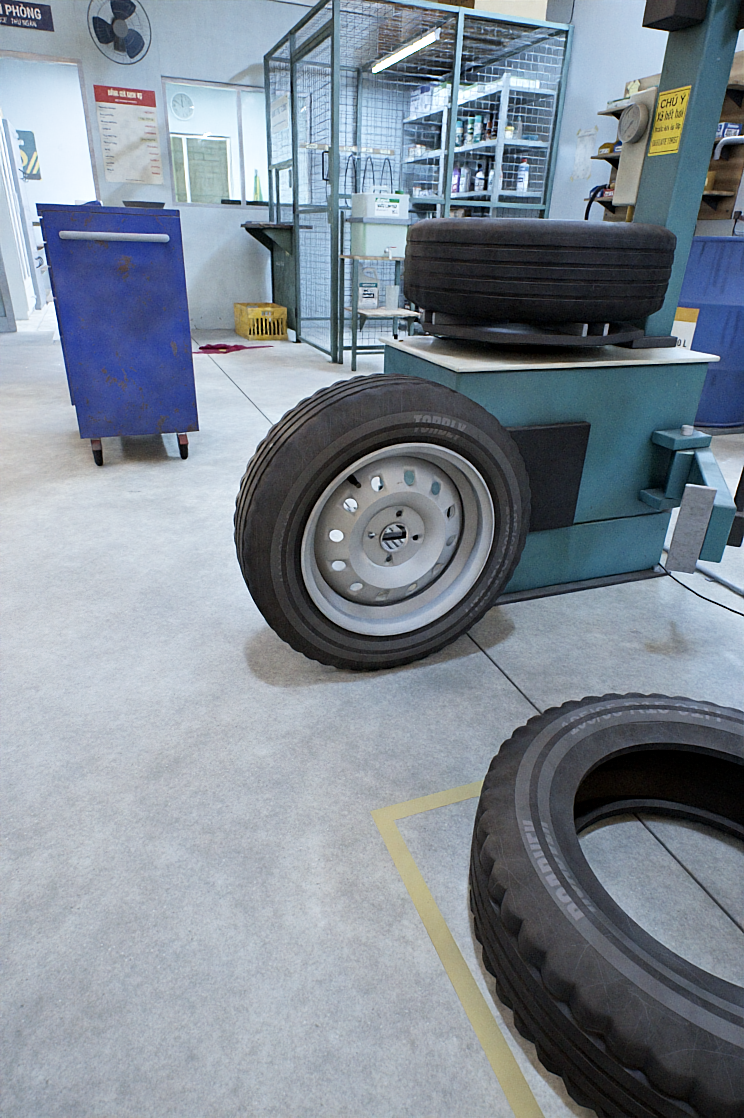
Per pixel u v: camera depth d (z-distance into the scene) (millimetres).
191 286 6226
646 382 1613
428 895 951
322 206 6213
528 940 714
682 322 3260
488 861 812
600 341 1445
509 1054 769
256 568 1209
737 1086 589
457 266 1397
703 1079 596
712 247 3072
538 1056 740
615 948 683
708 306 3157
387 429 1167
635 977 658
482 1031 790
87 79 5317
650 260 1374
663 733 1018
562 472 1604
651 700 1060
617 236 1315
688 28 1497
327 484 1188
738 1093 586
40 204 2161
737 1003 652
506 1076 749
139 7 5244
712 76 1501
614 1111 663
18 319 6580
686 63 1513
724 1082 590
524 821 830
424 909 931
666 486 1692
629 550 1844
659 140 1610
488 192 4958
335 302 4759
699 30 1472
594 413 1596
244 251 6260
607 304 1373
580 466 1617
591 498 1710
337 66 4144
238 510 1252
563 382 1526
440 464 1305
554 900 733
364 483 1253
